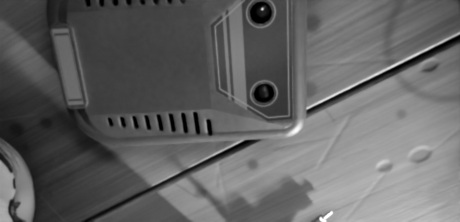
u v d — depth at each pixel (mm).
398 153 226
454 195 234
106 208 244
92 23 175
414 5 200
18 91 221
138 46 178
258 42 178
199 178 235
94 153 232
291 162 230
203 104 186
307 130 223
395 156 227
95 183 239
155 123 191
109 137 196
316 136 224
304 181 234
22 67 216
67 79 182
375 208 238
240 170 233
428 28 204
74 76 181
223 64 180
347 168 230
